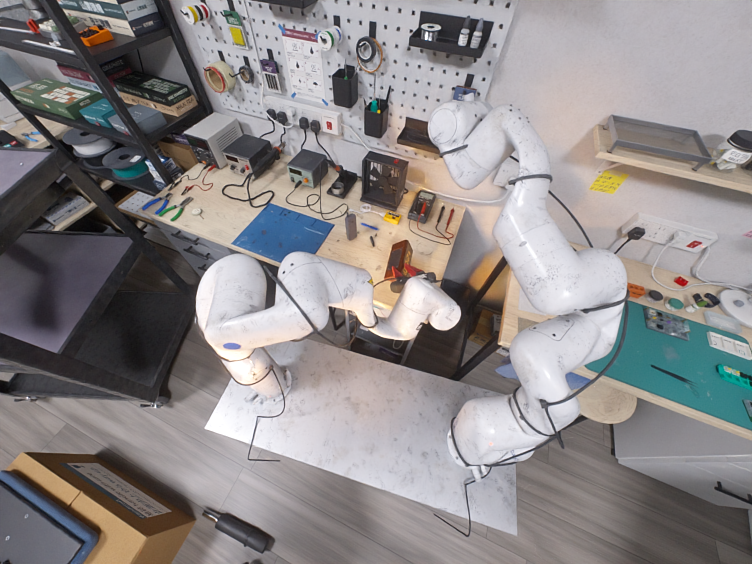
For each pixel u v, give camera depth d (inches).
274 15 35.91
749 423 29.70
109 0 36.59
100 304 39.42
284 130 46.93
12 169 31.24
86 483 40.21
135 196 71.28
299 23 35.48
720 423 29.74
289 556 43.97
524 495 49.07
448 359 62.38
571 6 26.17
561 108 32.26
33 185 30.99
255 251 40.04
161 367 52.15
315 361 38.51
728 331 35.88
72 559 32.15
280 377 33.41
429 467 32.02
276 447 32.72
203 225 42.79
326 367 38.09
